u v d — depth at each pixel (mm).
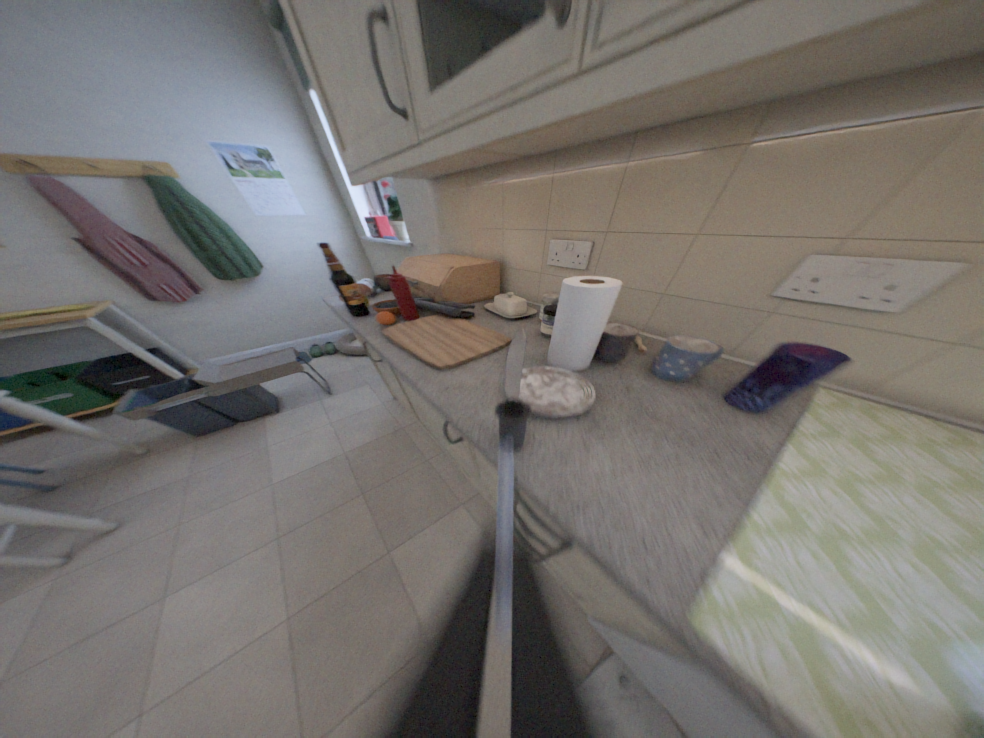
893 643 189
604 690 634
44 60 1034
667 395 449
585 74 263
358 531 980
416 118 472
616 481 309
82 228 1294
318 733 597
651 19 214
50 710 636
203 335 1880
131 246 1414
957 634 192
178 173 1381
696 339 466
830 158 338
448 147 453
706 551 244
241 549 937
